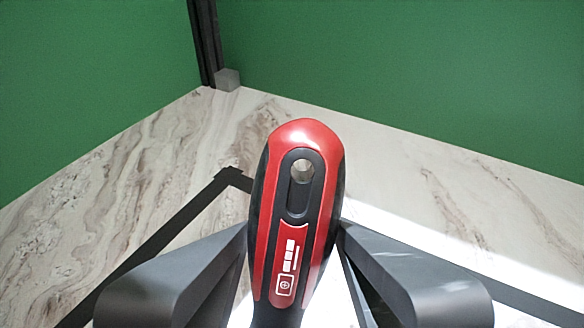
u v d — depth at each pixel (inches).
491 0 13.85
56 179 17.28
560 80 13.99
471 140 18.32
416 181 16.65
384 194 15.95
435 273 3.03
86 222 14.71
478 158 18.07
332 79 21.21
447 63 16.67
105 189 16.58
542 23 13.16
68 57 16.29
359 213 14.99
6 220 14.72
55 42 15.39
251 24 22.13
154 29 20.61
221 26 23.67
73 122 17.78
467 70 16.29
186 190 16.45
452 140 19.00
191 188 16.56
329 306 11.42
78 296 11.63
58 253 13.23
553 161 16.22
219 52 24.73
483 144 18.04
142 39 20.08
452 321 2.54
